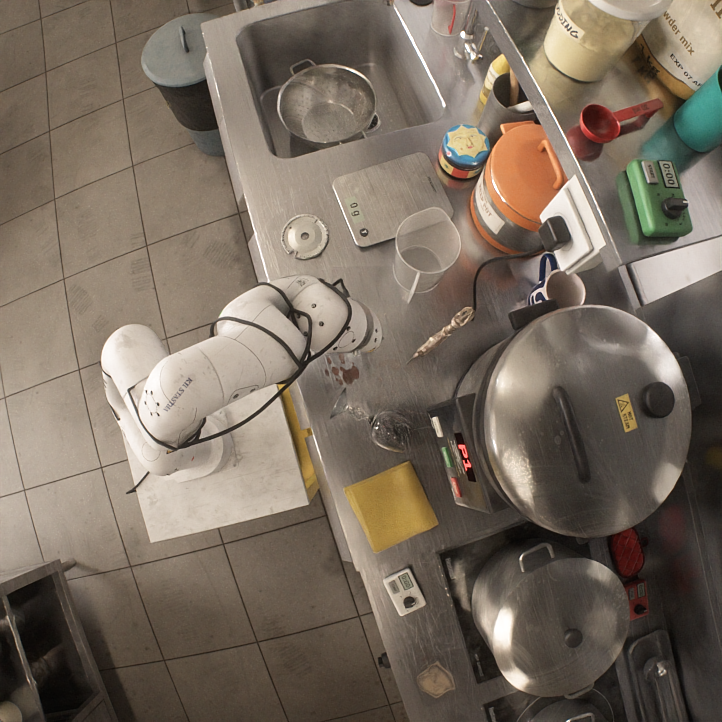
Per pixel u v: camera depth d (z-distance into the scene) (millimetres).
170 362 494
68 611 1476
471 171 957
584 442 606
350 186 976
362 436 934
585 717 858
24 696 1190
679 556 873
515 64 529
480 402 683
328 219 987
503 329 955
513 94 889
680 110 483
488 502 717
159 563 1677
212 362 509
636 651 958
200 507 981
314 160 1004
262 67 1227
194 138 1750
